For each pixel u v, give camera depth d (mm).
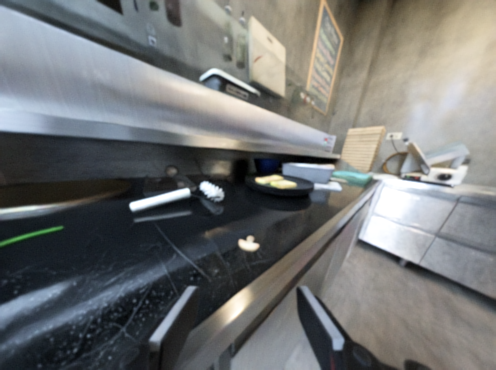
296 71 1123
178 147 682
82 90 275
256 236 236
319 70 1313
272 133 681
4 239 189
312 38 1137
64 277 143
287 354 453
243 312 125
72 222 239
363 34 1465
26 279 138
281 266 176
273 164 838
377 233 1270
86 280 141
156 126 375
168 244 201
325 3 1096
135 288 137
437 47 1221
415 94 1355
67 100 267
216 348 111
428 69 1274
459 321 808
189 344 100
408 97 1394
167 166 607
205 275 156
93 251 179
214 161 835
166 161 665
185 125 417
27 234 197
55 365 87
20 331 101
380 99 1564
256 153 1052
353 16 1459
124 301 125
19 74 229
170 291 136
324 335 56
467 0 1084
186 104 401
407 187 1076
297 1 933
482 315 850
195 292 82
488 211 819
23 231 208
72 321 108
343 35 1436
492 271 835
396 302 893
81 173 496
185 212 306
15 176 412
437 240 991
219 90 526
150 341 51
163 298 129
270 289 153
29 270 148
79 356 91
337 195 535
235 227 259
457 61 1152
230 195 445
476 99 1108
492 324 805
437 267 1007
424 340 710
